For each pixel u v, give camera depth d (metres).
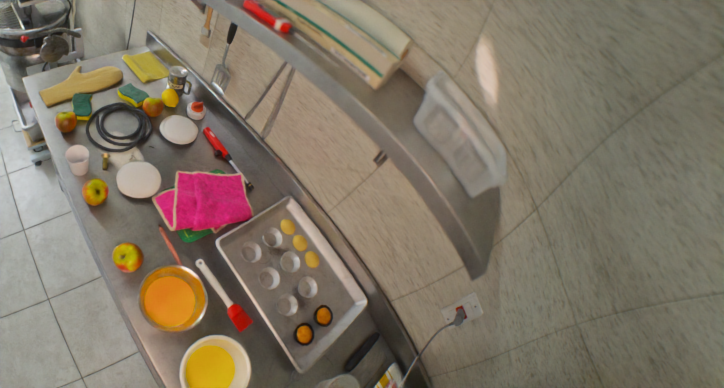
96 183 0.760
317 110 0.649
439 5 0.276
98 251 0.716
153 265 0.698
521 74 0.144
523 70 0.136
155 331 0.600
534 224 0.137
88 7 1.870
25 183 1.847
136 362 1.240
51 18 1.376
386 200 0.525
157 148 0.927
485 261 0.167
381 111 0.313
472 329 0.269
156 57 1.237
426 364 0.396
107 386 1.162
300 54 0.382
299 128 0.724
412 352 0.437
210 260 0.708
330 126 0.627
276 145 0.829
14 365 1.189
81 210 0.784
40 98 1.055
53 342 1.280
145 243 0.733
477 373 0.199
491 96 0.229
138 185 0.806
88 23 1.988
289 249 0.722
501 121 0.217
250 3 0.448
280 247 0.726
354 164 0.591
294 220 0.777
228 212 0.767
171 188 0.834
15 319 1.334
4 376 1.148
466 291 0.312
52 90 1.061
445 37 0.291
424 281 0.438
